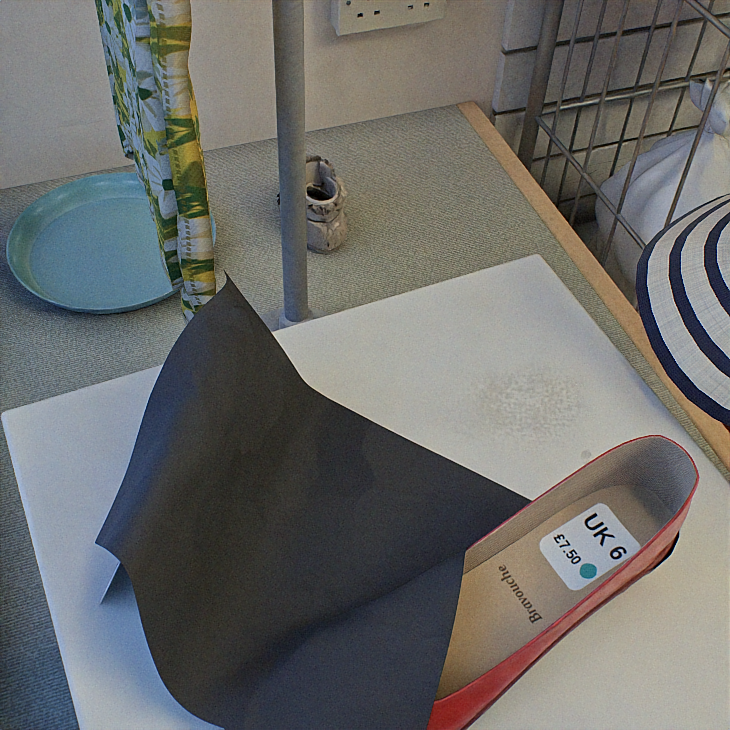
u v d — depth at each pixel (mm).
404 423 607
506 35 1308
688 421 1000
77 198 1189
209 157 1275
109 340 1051
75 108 1173
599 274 1144
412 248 1167
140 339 1053
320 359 641
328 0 1188
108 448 587
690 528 562
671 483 505
